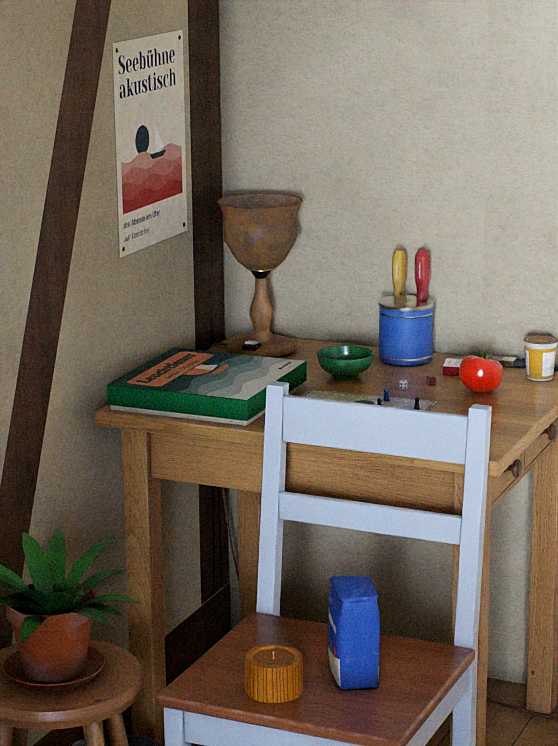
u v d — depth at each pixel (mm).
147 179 3697
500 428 3371
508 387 3629
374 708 2929
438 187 3825
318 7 3831
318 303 4006
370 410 3171
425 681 3023
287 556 4202
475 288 3849
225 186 4025
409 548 4069
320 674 3052
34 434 3392
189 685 3016
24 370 3336
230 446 3461
